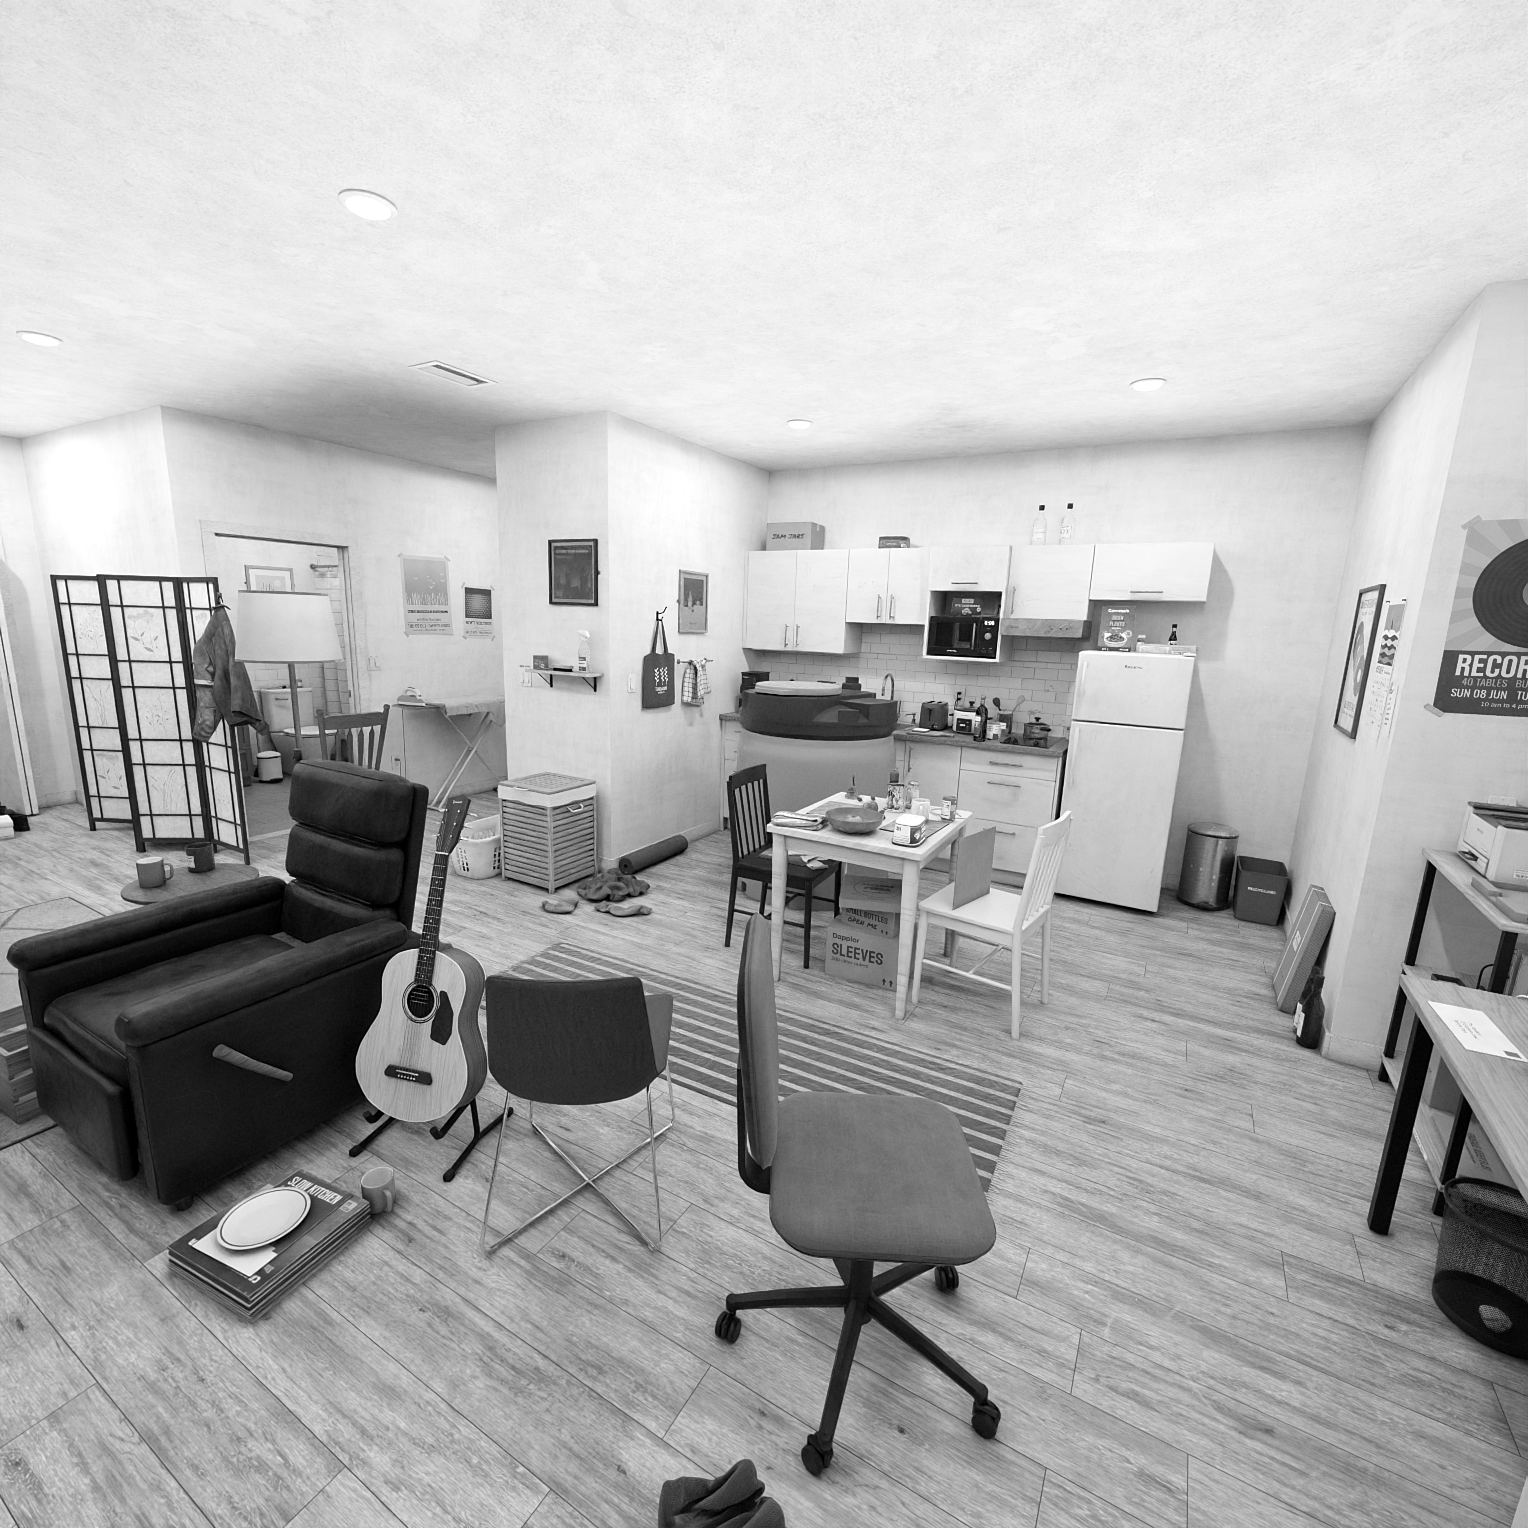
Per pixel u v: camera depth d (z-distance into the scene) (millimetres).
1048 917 3190
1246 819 4501
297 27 1468
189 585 4467
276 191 2054
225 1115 1994
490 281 2572
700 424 4385
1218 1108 2577
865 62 1511
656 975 3388
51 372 3782
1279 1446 1508
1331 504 4063
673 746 5109
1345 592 3938
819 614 5342
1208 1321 1777
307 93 1656
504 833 4464
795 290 2564
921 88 1579
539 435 4429
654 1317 1741
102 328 3141
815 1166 1562
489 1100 2494
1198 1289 1863
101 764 5134
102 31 1495
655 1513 1361
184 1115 1907
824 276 2453
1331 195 1912
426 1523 1335
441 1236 1947
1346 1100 2645
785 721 4045
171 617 4557
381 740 5271
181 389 4011
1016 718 5077
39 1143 2231
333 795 2532
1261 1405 1587
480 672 6555
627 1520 1349
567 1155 2252
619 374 3521
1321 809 3714
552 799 4236
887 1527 1351
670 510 4748
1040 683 4963
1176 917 4296
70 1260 1841
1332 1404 1594
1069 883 4466
